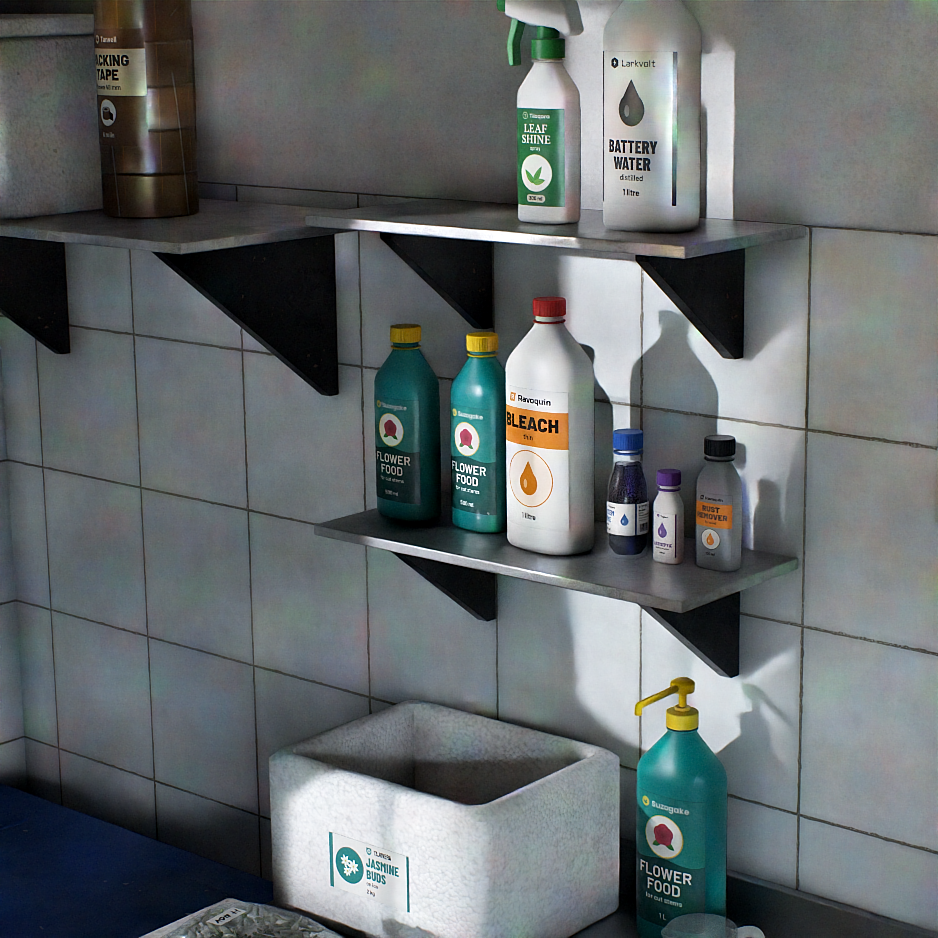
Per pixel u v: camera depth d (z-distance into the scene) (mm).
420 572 2362
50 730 3049
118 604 2901
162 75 2402
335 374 2551
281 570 2679
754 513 2202
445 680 2528
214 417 2711
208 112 2628
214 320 2681
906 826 2148
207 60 2614
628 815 2381
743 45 2119
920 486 2072
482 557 2192
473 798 2429
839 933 2205
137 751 2928
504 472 2269
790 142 2104
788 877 2253
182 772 2873
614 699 2365
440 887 2183
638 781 2238
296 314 2490
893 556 2104
